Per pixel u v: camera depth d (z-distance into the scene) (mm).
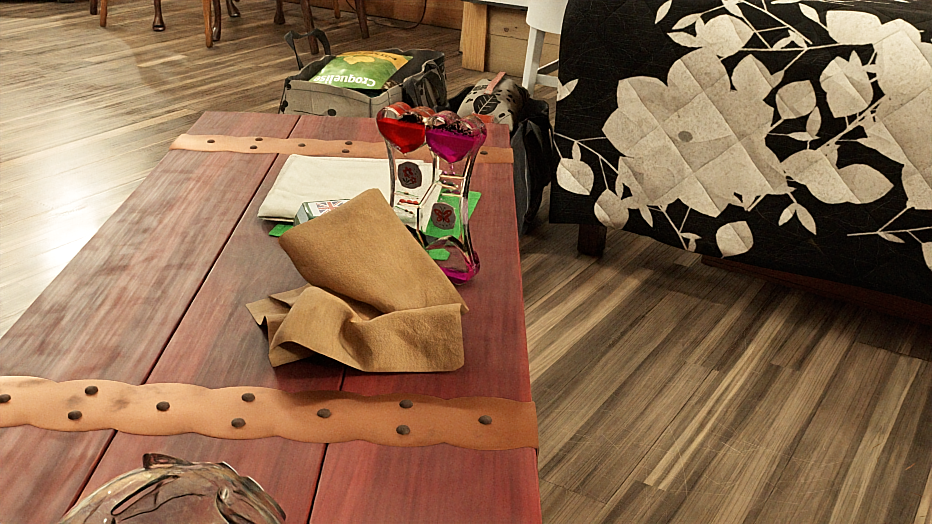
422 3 4422
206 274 832
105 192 2425
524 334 759
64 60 3606
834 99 1737
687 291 2053
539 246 2233
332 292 752
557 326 1890
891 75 1677
